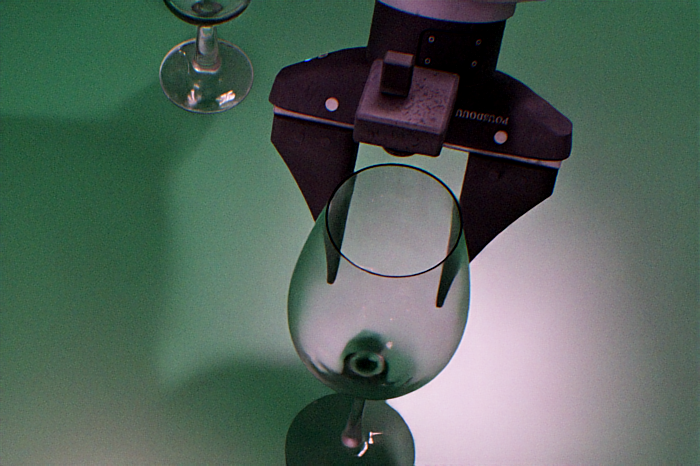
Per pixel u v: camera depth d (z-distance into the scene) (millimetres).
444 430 913
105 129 1001
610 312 943
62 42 1029
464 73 728
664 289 949
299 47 1025
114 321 945
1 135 1000
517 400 920
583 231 966
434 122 675
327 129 770
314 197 790
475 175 762
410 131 676
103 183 984
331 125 775
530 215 971
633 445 908
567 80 1011
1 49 1027
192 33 1030
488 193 764
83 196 981
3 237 969
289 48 1024
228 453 909
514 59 1019
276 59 1021
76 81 1016
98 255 963
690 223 967
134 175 986
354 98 752
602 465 903
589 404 919
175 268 959
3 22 1036
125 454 909
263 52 1023
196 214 974
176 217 974
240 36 1029
